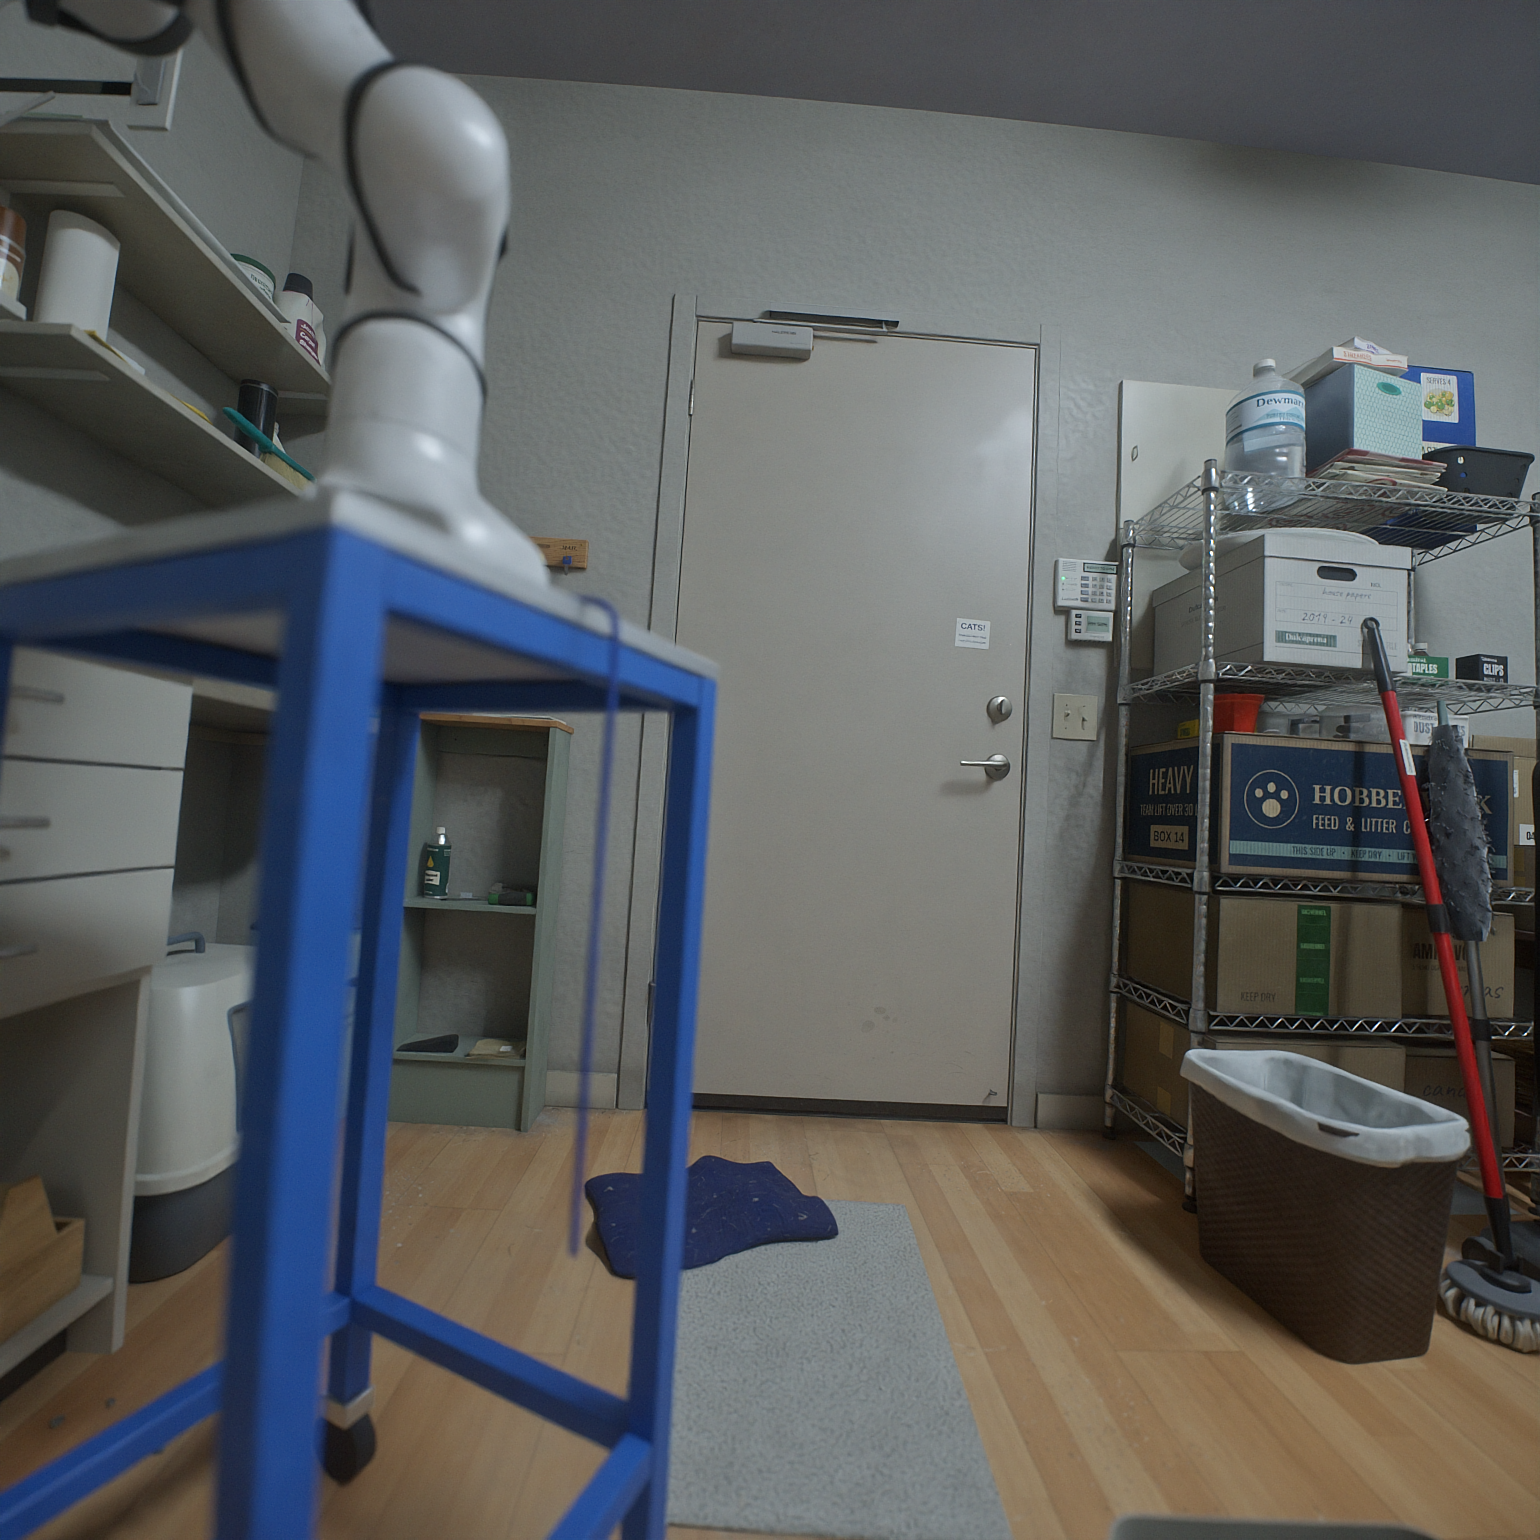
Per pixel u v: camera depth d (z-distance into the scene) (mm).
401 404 527
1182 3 1607
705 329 1863
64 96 1199
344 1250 753
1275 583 1442
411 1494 733
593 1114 1699
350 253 593
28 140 1030
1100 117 1899
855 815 1804
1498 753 1448
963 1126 1752
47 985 758
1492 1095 1282
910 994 1784
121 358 1088
